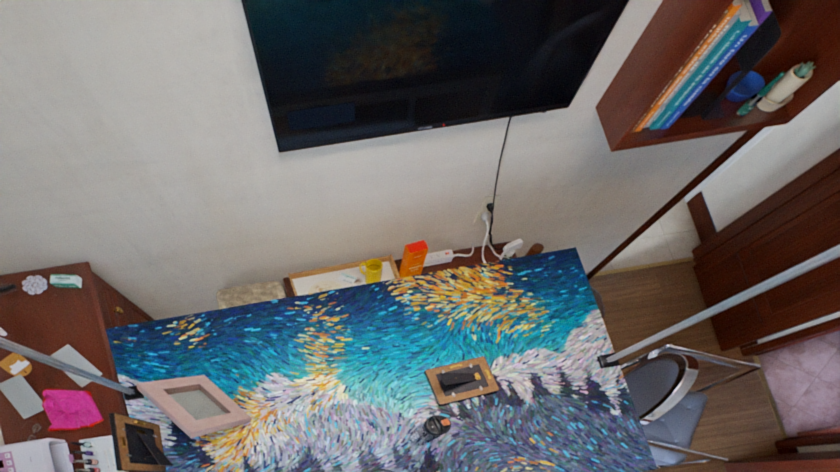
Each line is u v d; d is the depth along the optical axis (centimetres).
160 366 91.5
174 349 91.8
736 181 167.6
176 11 59.0
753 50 74.5
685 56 67.9
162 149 81.1
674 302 186.7
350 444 90.3
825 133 137.1
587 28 68.4
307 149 87.0
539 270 93.3
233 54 66.0
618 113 83.2
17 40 59.3
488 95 77.9
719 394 183.6
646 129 86.2
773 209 151.8
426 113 79.6
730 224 168.6
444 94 76.1
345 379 91.4
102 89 68.0
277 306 92.5
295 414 90.8
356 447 90.3
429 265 135.5
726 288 174.5
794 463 150.7
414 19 62.6
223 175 90.1
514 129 90.9
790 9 73.6
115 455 72.9
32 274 108.2
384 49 66.3
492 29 66.0
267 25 60.1
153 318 150.9
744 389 183.8
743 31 67.5
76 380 106.1
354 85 71.5
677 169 114.9
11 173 80.8
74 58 62.8
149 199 93.5
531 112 83.5
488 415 90.9
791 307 153.3
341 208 107.6
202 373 91.4
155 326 92.1
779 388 183.9
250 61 67.5
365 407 90.9
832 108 133.8
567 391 91.3
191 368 91.5
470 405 91.0
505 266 93.4
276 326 92.2
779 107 85.8
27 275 108.2
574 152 101.3
